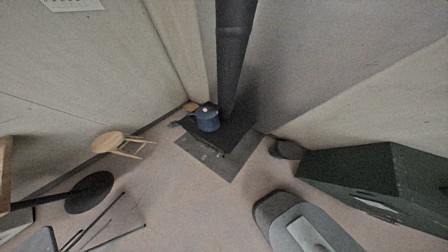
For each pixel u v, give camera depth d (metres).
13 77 0.506
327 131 0.706
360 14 0.286
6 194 0.388
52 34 0.508
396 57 0.311
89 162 1.096
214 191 0.888
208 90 1.073
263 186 0.891
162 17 0.672
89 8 0.533
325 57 0.395
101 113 0.885
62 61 0.578
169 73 1.114
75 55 0.597
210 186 0.915
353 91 0.452
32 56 0.507
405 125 0.451
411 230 0.677
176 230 0.743
